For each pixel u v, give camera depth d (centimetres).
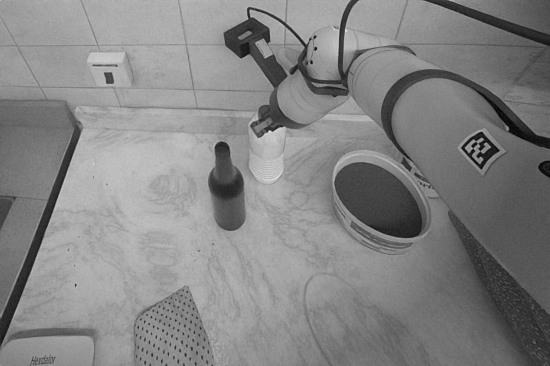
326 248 72.7
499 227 18.7
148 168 90.7
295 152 88.2
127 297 71.6
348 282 69.1
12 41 86.6
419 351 64.8
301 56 46.6
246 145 91.5
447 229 73.9
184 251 75.7
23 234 83.2
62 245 80.1
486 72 71.9
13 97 101.4
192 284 71.4
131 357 66.4
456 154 20.6
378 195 72.2
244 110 90.4
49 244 80.7
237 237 76.2
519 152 18.2
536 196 17.2
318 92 44.9
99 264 76.3
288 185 82.6
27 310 73.4
